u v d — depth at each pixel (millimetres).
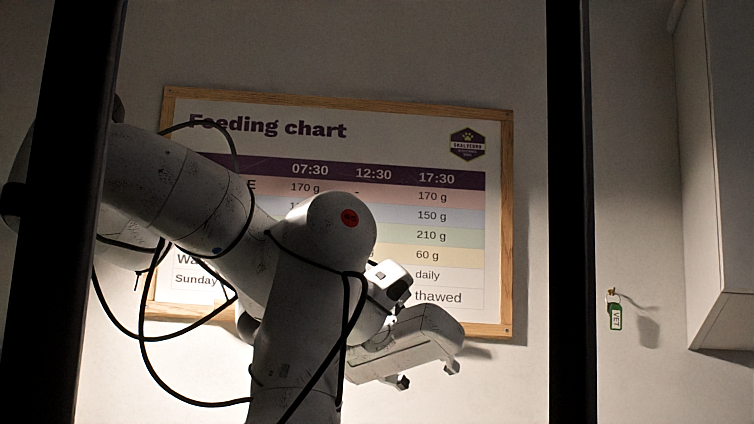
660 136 3115
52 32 126
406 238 2971
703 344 2898
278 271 2072
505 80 3145
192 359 2848
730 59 2904
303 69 3124
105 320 2868
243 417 2807
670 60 3194
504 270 2950
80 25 125
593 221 126
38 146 121
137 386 2818
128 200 2055
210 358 2851
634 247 3006
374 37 3167
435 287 2932
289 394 2012
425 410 2837
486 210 3007
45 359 113
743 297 2730
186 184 2059
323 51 3145
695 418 2864
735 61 2903
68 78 123
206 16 3162
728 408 2876
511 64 3162
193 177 2065
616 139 3105
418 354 2406
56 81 123
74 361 114
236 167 2372
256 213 2160
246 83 3102
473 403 2849
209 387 2827
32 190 120
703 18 2964
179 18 3156
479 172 3041
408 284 2373
